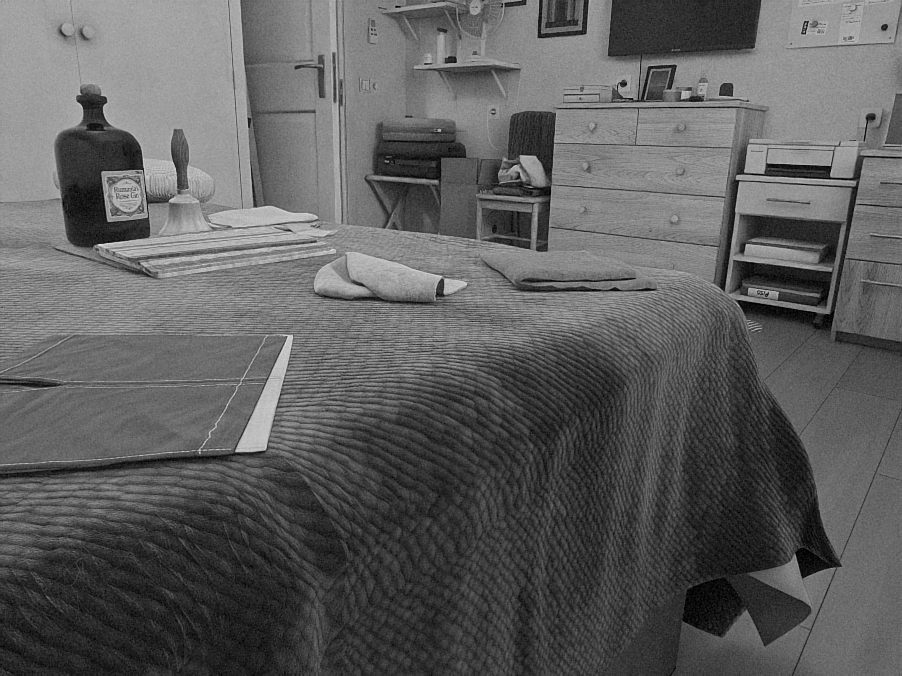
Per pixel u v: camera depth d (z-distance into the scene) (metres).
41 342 0.504
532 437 0.472
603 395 0.552
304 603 0.316
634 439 0.643
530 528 0.497
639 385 0.612
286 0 3.018
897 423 1.887
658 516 0.752
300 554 0.320
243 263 0.822
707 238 2.982
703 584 1.025
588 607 0.626
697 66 3.283
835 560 0.814
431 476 0.393
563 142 3.327
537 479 0.490
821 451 1.707
